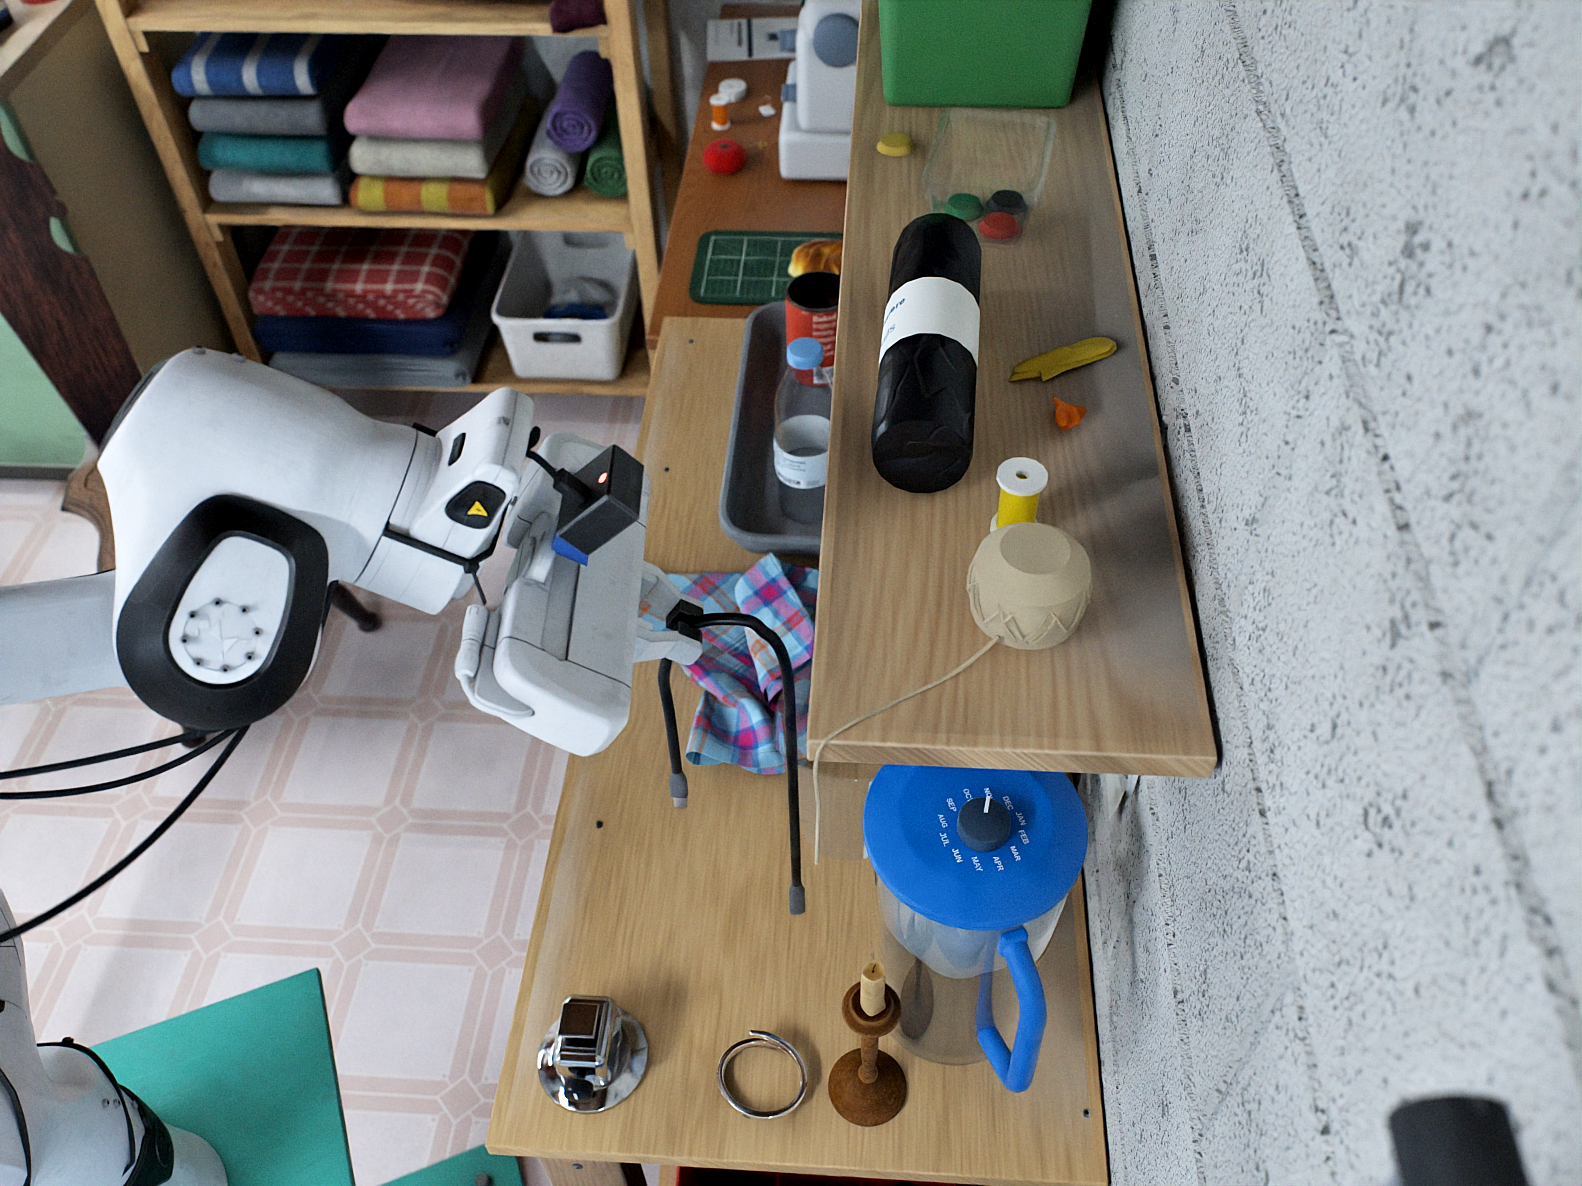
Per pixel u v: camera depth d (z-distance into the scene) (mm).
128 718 2316
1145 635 748
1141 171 973
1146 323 937
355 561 669
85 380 2115
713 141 2121
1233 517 690
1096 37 1212
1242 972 650
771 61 2294
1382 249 497
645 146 2280
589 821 1153
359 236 2622
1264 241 651
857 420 875
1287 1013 576
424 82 2333
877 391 834
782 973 1056
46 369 2076
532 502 740
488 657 675
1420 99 466
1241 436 680
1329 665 537
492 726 2289
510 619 682
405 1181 1773
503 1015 1941
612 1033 977
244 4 2188
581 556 713
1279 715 601
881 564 788
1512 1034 376
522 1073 1006
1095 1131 969
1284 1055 578
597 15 2094
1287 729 588
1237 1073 664
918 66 1109
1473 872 404
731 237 1932
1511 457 390
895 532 805
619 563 750
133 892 2088
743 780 1178
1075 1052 1008
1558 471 363
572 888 1110
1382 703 481
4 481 2727
